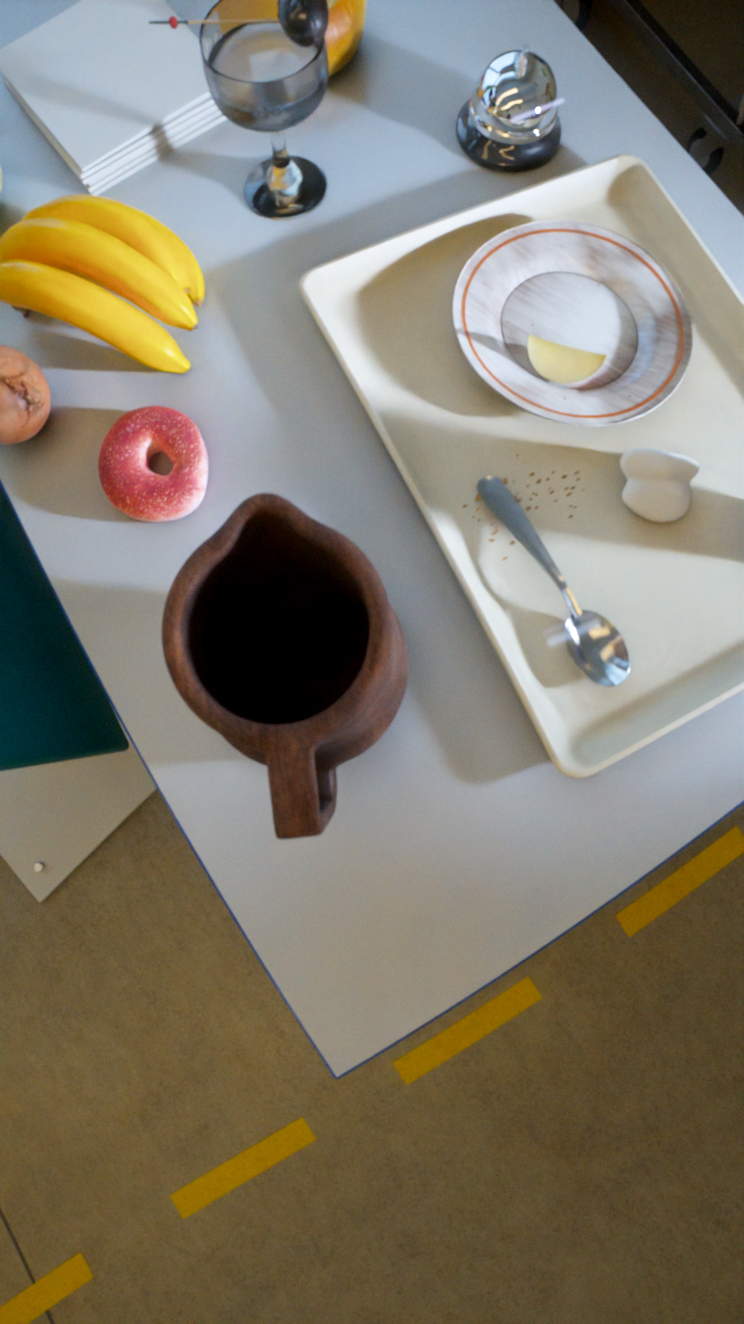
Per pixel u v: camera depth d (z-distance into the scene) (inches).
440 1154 42.23
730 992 43.90
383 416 18.89
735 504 18.81
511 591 18.37
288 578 15.35
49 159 20.97
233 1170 42.00
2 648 20.61
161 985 44.06
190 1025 43.63
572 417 18.37
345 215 20.49
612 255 19.40
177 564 18.57
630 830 17.42
